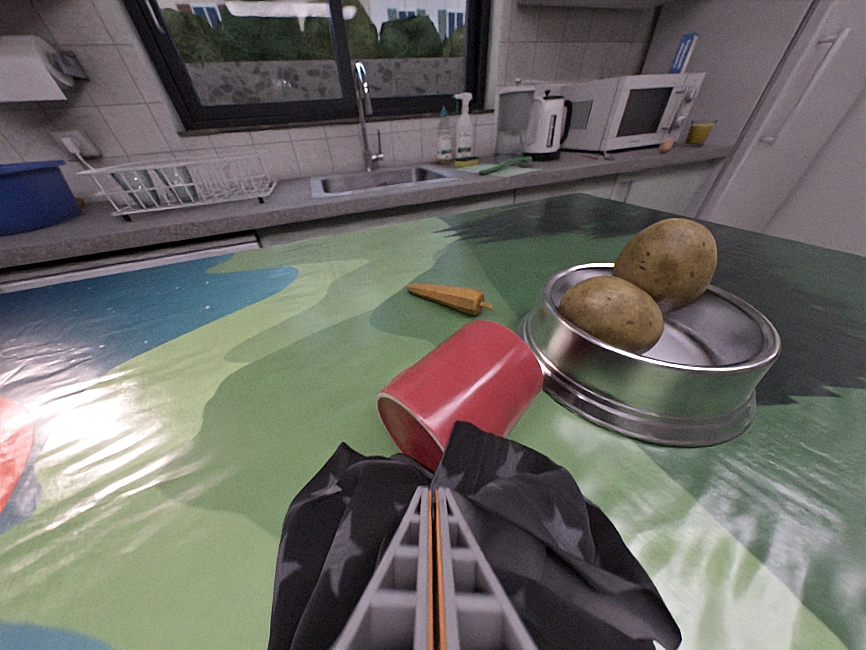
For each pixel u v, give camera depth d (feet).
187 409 0.828
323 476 0.639
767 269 1.274
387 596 0.193
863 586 0.445
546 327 0.796
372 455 0.676
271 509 0.593
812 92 3.555
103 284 1.621
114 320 1.278
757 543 0.497
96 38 2.763
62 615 0.478
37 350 1.123
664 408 0.628
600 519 0.498
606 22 4.216
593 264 0.978
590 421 0.712
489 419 0.504
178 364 0.997
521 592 0.302
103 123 3.095
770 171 4.190
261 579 0.500
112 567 0.528
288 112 3.825
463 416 0.480
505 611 0.184
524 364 0.588
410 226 2.146
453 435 0.441
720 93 3.893
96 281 1.664
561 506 0.437
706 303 0.824
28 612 0.484
